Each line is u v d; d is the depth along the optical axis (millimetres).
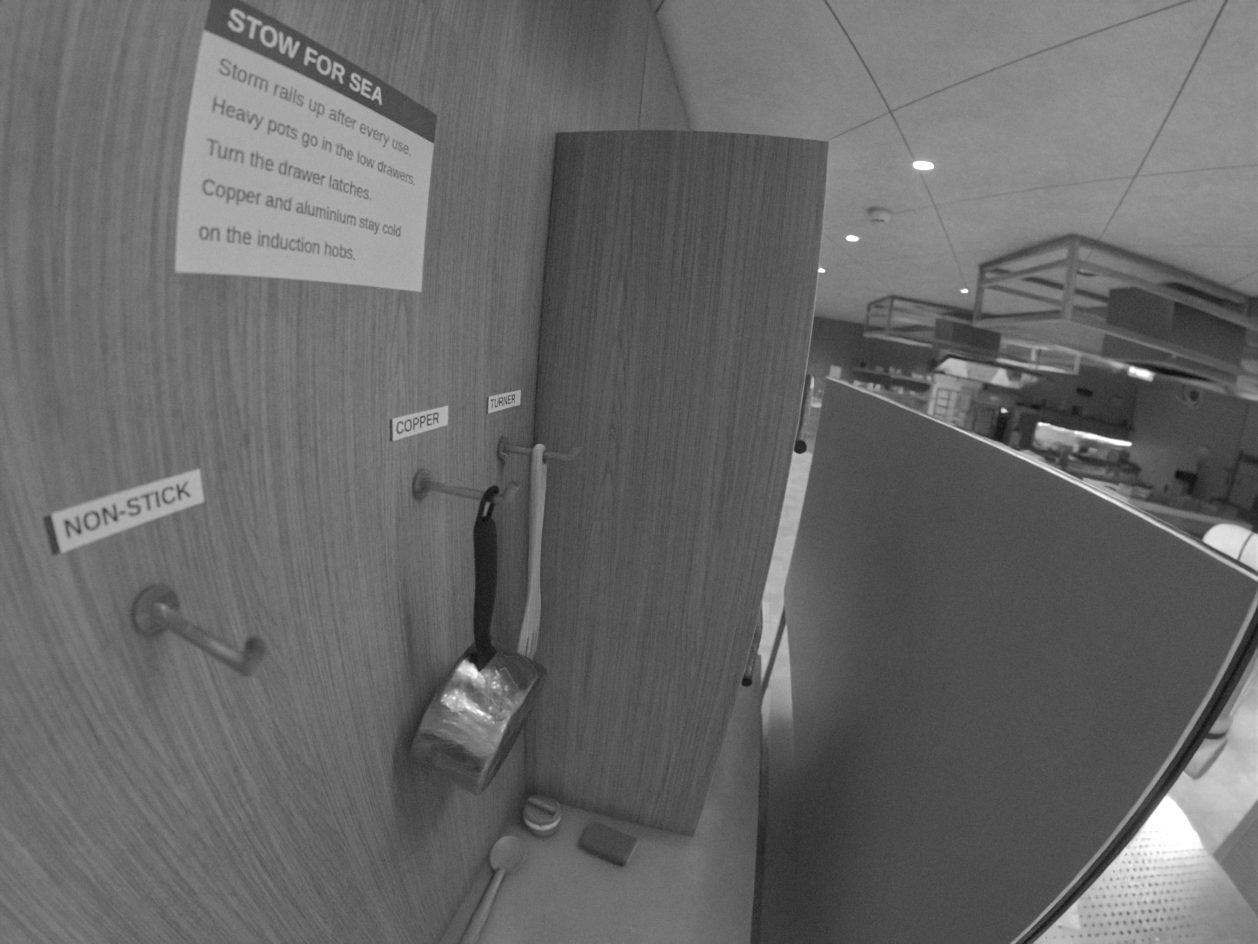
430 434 427
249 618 254
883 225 2362
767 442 579
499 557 611
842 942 522
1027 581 399
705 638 663
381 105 276
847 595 1089
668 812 767
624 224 560
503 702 421
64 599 144
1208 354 1613
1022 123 976
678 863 714
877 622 839
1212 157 676
